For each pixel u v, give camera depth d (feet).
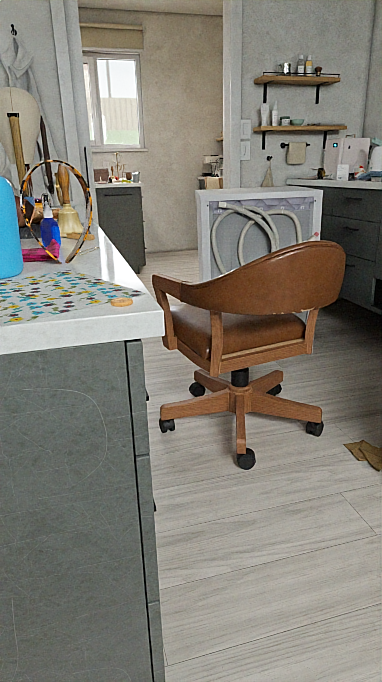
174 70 17.174
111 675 2.166
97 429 1.706
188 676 3.175
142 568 1.994
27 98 5.903
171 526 4.509
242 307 4.482
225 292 4.478
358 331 9.618
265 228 7.419
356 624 3.504
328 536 4.339
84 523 1.833
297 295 4.418
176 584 3.879
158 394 7.153
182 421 6.373
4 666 1.973
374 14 9.821
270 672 3.187
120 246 14.895
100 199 14.244
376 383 7.328
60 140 9.048
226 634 3.454
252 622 3.540
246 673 3.185
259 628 3.492
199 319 5.600
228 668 3.219
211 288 4.559
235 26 9.152
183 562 4.094
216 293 4.538
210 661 3.268
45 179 8.853
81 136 9.240
